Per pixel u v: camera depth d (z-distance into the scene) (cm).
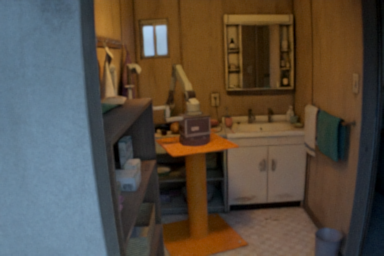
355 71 191.9
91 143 73.7
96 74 79.0
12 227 77.5
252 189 303.0
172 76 267.4
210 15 313.1
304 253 234.5
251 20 300.3
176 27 315.9
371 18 175.0
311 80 276.7
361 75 184.2
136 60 323.4
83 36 69.3
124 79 246.0
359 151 193.9
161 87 329.5
